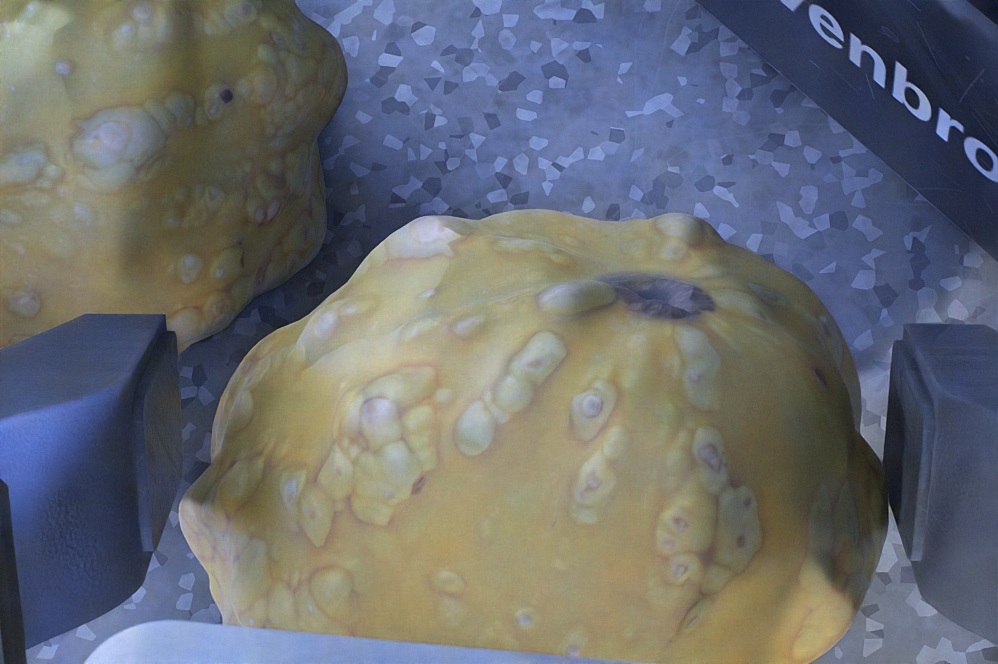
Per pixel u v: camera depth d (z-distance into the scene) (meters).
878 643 0.241
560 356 0.182
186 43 0.215
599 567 0.178
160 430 0.196
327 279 0.266
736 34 0.253
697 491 0.178
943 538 0.187
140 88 0.210
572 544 0.178
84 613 0.187
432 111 0.274
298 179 0.233
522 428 0.180
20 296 0.213
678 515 0.177
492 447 0.180
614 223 0.207
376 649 0.116
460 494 0.180
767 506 0.182
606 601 0.180
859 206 0.261
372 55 0.278
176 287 0.223
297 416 0.196
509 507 0.178
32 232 0.209
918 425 0.189
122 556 0.189
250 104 0.222
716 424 0.181
